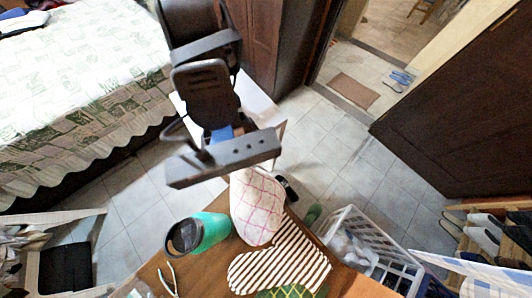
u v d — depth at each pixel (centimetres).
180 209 129.2
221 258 44.4
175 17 17.0
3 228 75.8
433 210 131.6
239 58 21.0
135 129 123.8
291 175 143.8
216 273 42.8
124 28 130.0
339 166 148.4
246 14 119.7
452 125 107.4
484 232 97.3
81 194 133.6
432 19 277.5
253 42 133.8
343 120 173.2
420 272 84.5
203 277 42.4
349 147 157.9
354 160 151.5
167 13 16.7
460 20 157.1
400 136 140.0
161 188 136.8
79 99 93.9
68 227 122.2
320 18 132.7
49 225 92.6
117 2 150.3
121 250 115.8
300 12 109.3
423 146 129.7
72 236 119.5
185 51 17.3
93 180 139.1
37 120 86.7
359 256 110.7
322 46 150.7
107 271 110.1
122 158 140.0
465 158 110.9
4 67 106.4
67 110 91.6
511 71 78.0
